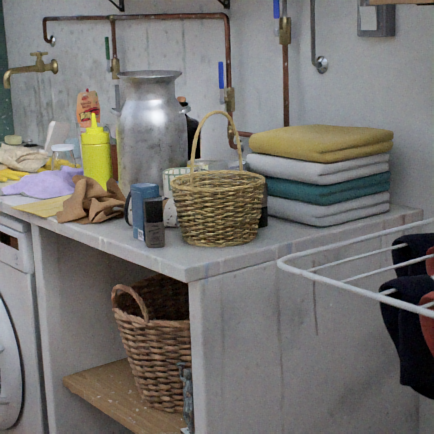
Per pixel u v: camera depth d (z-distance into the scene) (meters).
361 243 1.844
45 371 2.234
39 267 2.155
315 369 1.824
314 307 1.792
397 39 1.926
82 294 2.229
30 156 2.611
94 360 2.284
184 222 1.723
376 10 1.907
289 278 1.736
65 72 3.175
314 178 1.780
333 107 2.119
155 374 1.976
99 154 2.115
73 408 2.270
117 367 2.276
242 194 1.671
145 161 2.015
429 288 1.330
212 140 2.534
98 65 2.979
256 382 1.730
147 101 2.004
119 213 1.955
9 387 2.306
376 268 1.885
